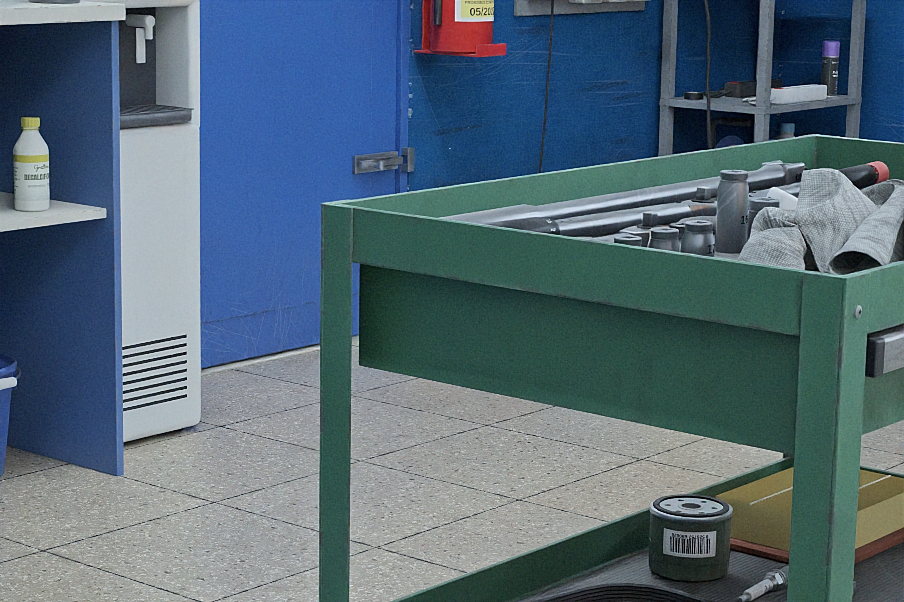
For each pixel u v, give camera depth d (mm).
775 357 1406
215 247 4851
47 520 3703
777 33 6620
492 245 1512
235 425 4398
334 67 5080
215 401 4606
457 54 5183
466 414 4529
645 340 1473
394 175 5309
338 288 1613
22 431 4161
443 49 5185
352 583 3390
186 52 4194
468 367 1583
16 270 4106
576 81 5830
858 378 1354
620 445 4291
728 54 6415
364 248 1594
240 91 4846
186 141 4204
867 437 4393
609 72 5946
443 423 4447
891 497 2044
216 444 4242
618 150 6031
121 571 3430
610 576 1935
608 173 1891
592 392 1510
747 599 1870
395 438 4315
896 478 2116
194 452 4177
